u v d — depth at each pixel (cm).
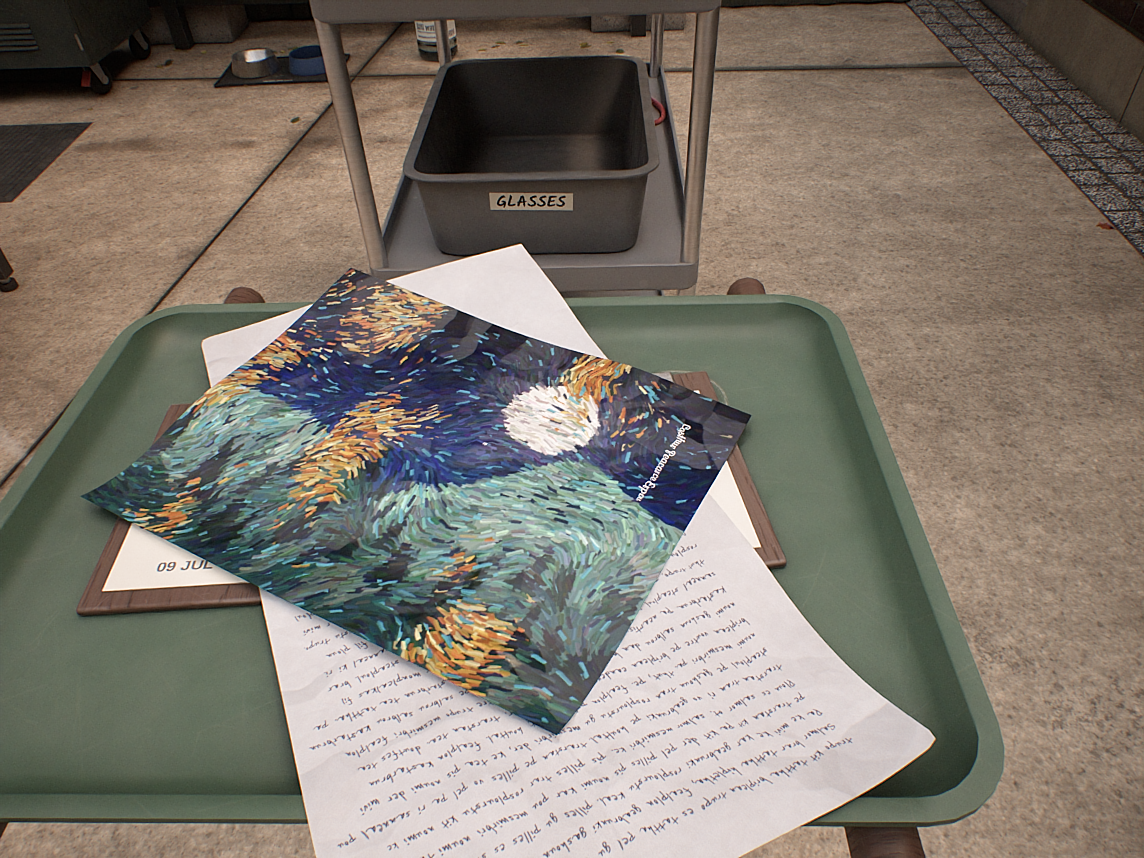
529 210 110.3
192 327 52.7
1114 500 144.9
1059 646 124.1
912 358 175.8
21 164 261.2
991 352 176.5
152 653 36.1
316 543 39.5
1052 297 190.6
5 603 38.1
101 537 41.1
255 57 322.0
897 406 164.8
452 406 45.7
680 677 33.9
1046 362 173.4
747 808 28.5
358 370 48.5
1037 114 264.6
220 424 45.2
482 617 36.1
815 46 318.2
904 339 180.8
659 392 45.9
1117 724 114.9
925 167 240.7
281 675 34.2
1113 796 107.7
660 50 160.7
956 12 341.6
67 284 208.6
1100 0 268.6
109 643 36.5
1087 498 145.4
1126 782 109.0
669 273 109.8
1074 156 242.0
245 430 44.8
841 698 32.8
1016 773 110.3
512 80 138.4
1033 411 162.4
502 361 48.6
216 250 218.7
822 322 49.8
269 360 49.0
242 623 37.1
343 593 37.0
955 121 263.5
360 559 38.7
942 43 315.8
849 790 28.9
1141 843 103.4
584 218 111.1
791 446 44.3
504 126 142.9
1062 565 135.0
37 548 40.4
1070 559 135.9
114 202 240.9
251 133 274.4
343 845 28.0
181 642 36.5
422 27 310.5
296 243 220.0
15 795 29.8
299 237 222.3
